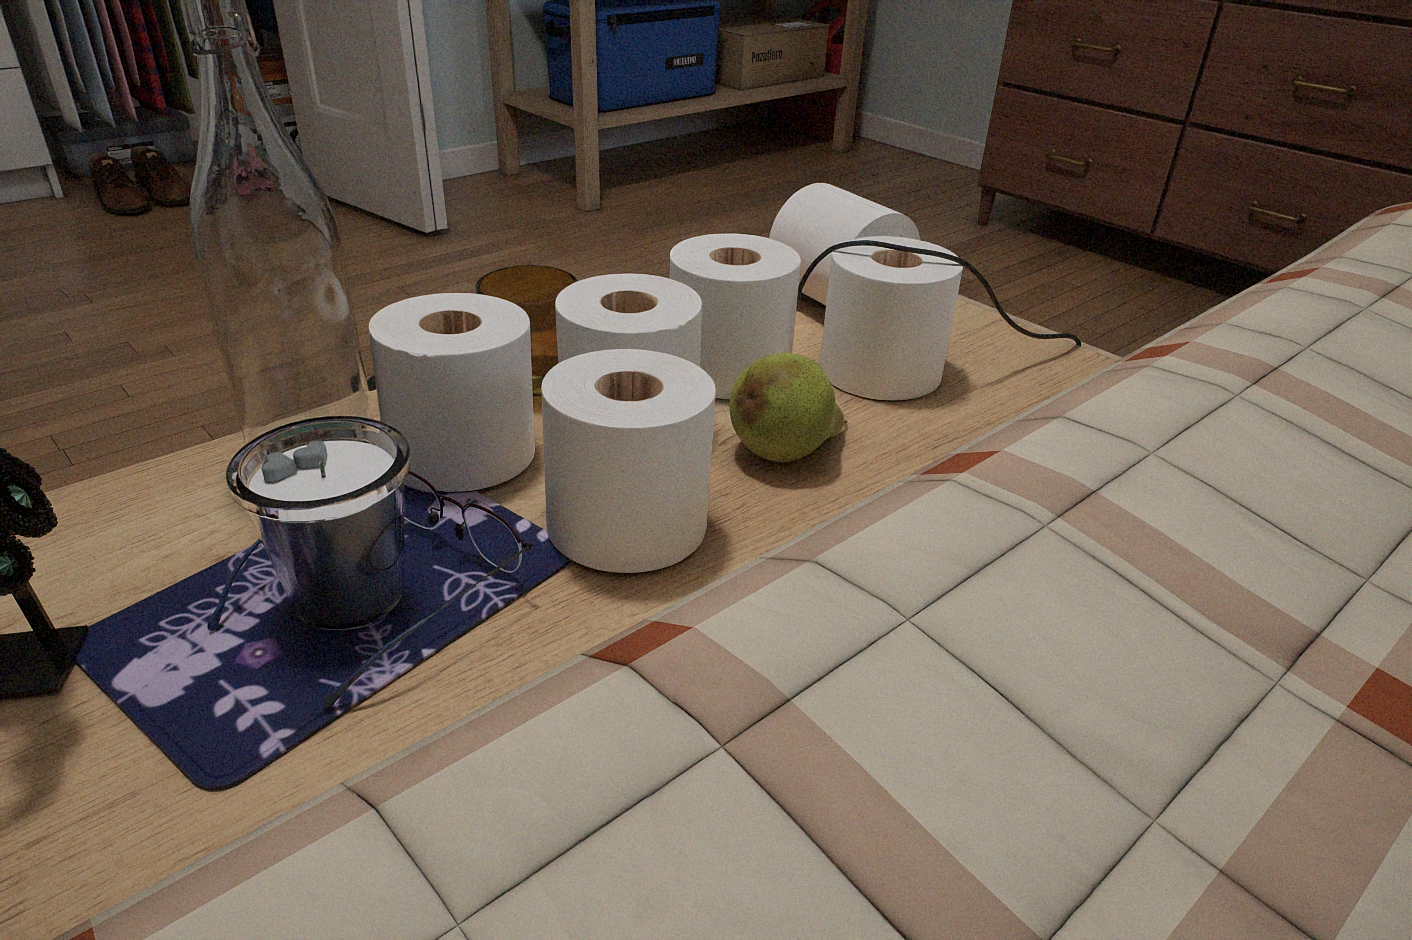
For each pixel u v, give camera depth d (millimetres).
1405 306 609
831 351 781
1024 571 373
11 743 461
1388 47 1750
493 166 2809
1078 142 2243
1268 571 393
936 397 782
